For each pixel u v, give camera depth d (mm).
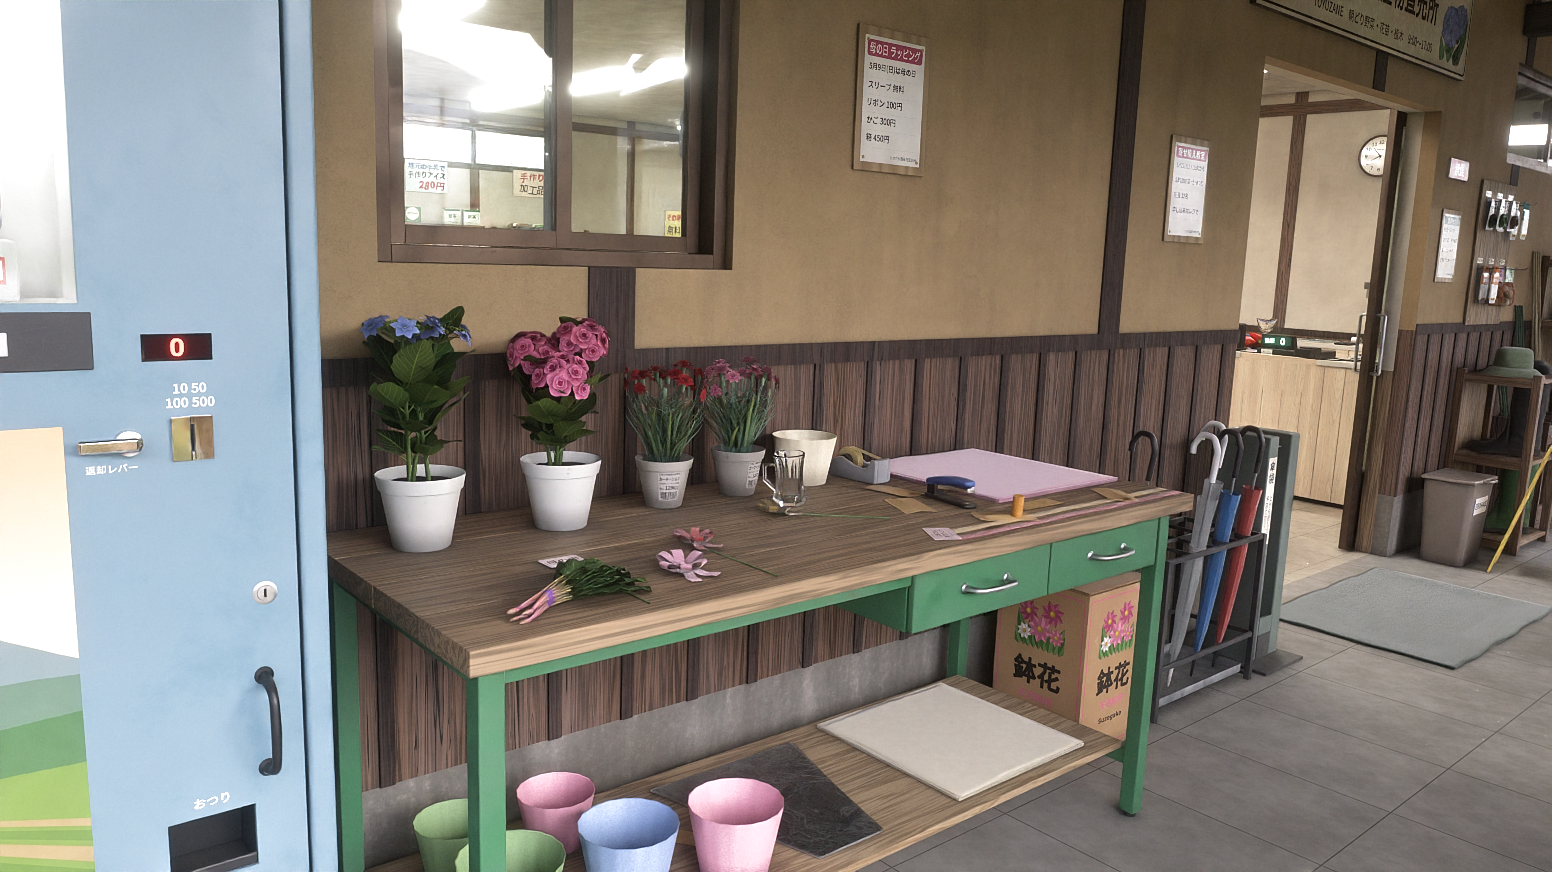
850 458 2608
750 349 2530
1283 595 4607
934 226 2881
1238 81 3767
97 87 1042
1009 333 3150
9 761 1074
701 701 2599
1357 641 4037
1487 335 5781
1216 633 3625
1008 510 2336
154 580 1137
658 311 2359
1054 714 2843
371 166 1924
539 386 1947
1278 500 3782
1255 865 2500
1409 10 4523
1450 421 5584
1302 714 3369
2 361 1022
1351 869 2496
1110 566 2463
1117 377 3544
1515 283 5956
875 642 2970
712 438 2505
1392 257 5170
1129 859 2509
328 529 1968
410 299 2004
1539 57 5699
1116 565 2479
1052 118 3135
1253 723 3290
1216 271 3854
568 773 2200
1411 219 5094
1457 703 3497
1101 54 3241
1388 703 3479
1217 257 3844
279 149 1155
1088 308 3384
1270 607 3833
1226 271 3899
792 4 2472
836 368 2726
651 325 2353
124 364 1091
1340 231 8120
